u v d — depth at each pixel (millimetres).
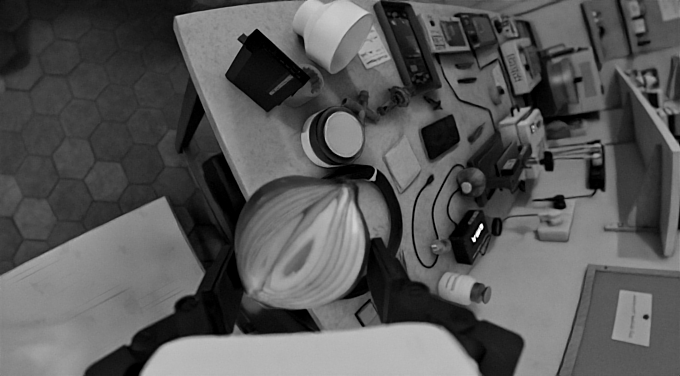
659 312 274
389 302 113
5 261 550
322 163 353
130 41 848
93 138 779
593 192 642
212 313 96
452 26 597
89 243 219
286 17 344
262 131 322
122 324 230
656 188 394
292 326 699
